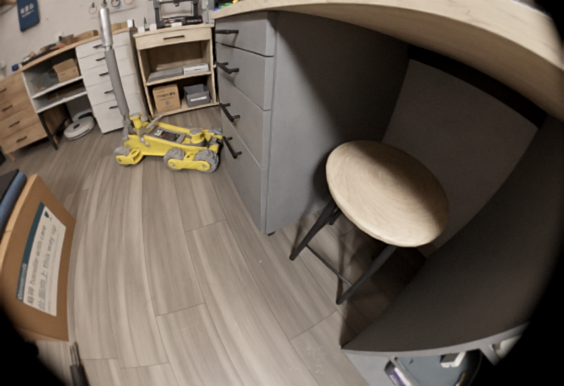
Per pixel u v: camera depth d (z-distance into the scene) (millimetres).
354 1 122
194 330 397
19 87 622
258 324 439
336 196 326
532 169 153
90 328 282
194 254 620
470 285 159
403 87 586
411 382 120
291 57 325
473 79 321
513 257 99
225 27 463
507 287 74
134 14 1203
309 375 298
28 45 672
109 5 1008
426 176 367
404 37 308
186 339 368
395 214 285
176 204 799
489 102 313
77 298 345
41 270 269
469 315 104
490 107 313
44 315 174
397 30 227
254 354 357
